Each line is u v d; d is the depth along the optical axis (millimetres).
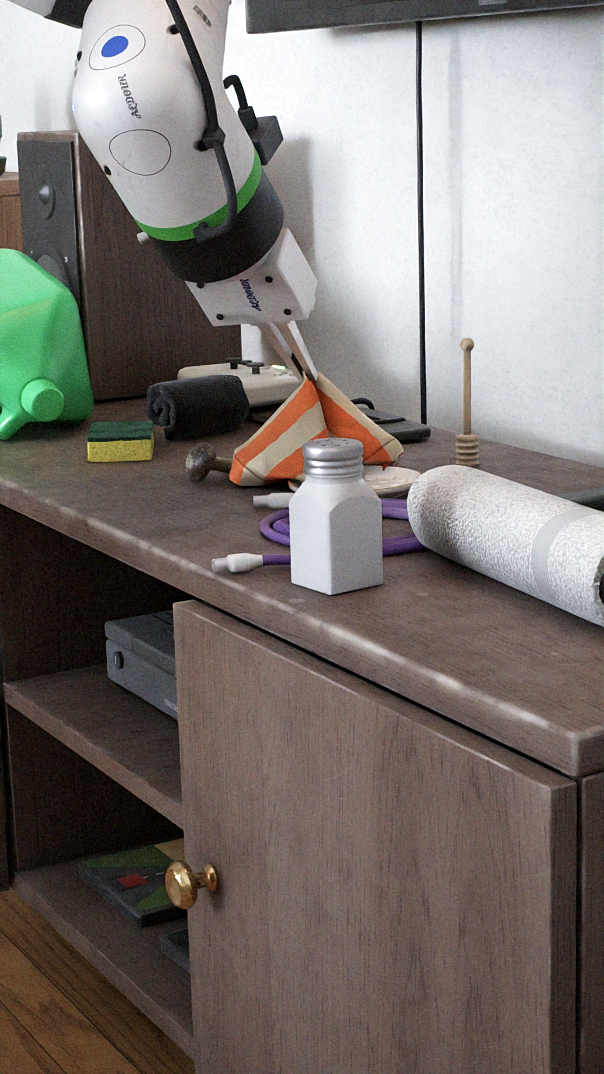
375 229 1996
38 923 1956
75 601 1741
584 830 956
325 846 1160
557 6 1527
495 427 1855
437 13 1672
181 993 1516
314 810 1166
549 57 1699
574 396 1737
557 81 1694
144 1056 1678
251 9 1962
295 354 1533
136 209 1350
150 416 1784
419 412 1972
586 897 965
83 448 1750
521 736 981
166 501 1511
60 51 2655
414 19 1709
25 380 1763
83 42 1316
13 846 1766
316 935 1188
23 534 1702
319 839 1166
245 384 1839
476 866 1011
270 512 1460
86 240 1957
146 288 2002
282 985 1242
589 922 969
